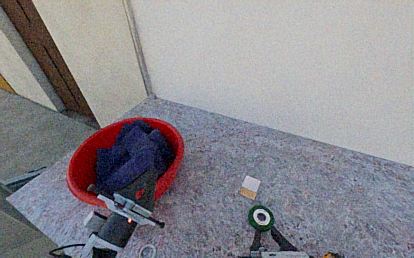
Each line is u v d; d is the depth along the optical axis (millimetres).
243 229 552
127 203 341
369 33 535
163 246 525
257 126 913
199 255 505
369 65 578
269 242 523
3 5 1761
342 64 610
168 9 778
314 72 663
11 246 842
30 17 1660
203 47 808
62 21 1284
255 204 609
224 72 834
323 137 799
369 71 587
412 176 667
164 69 994
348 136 745
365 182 656
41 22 1602
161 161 630
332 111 715
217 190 654
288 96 762
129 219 331
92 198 495
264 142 827
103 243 303
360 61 583
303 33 608
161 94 1131
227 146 816
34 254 1074
